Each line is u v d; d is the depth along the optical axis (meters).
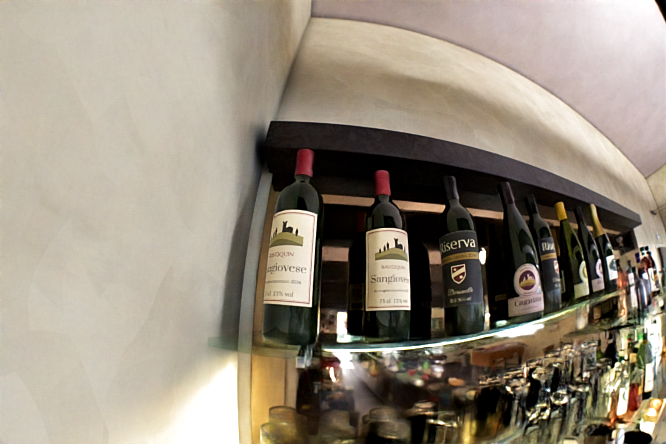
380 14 0.962
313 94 0.677
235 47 0.259
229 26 0.218
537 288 0.303
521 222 0.367
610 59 0.516
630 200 0.821
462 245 0.358
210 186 0.279
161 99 0.144
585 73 0.768
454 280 0.348
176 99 0.167
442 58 0.912
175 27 0.122
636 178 1.106
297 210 0.323
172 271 0.196
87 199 0.086
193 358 0.219
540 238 0.400
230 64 0.261
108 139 0.097
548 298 0.346
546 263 0.373
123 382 0.095
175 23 0.119
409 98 0.714
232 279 0.383
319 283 0.313
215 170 0.288
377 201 0.411
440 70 0.844
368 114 0.656
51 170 0.055
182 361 0.192
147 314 0.148
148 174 0.150
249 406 0.347
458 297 0.332
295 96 0.669
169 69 0.140
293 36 0.659
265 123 0.522
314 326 0.283
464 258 0.349
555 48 0.750
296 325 0.267
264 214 0.508
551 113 0.931
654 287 0.329
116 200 0.115
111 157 0.103
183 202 0.214
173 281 0.197
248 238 0.479
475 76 0.887
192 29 0.147
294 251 0.300
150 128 0.141
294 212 0.321
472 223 0.375
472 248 0.353
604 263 0.379
